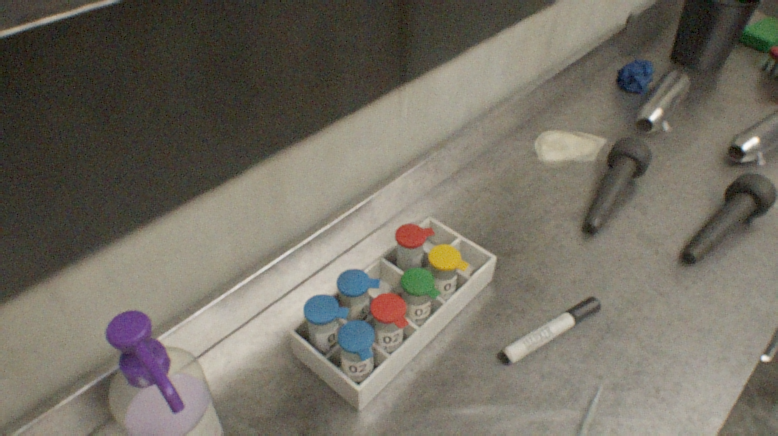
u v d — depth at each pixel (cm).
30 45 36.3
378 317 55.5
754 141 84.3
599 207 75.5
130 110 43.4
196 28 44.1
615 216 78.0
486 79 80.8
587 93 100.5
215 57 46.6
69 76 38.9
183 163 49.3
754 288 69.4
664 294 68.4
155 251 51.8
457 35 70.3
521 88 90.4
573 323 63.6
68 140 41.0
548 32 87.9
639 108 97.4
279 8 48.9
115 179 45.3
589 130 92.4
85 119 41.2
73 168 42.3
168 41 42.9
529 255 72.5
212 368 59.9
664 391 59.2
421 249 65.2
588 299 65.4
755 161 87.5
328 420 56.1
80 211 44.4
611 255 72.8
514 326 64.6
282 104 54.5
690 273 70.9
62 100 39.3
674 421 56.8
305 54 53.6
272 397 57.7
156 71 43.4
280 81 52.9
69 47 38.0
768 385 162.3
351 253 72.0
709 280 70.1
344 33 56.0
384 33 60.3
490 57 78.7
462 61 74.0
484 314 65.7
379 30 59.5
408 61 65.6
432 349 62.2
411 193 77.3
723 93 105.3
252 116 52.5
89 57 39.3
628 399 58.4
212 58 46.4
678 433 55.9
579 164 86.0
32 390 49.3
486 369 60.6
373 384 56.1
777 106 102.5
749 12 102.5
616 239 74.9
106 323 51.7
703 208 79.6
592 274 70.4
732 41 106.6
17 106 37.4
